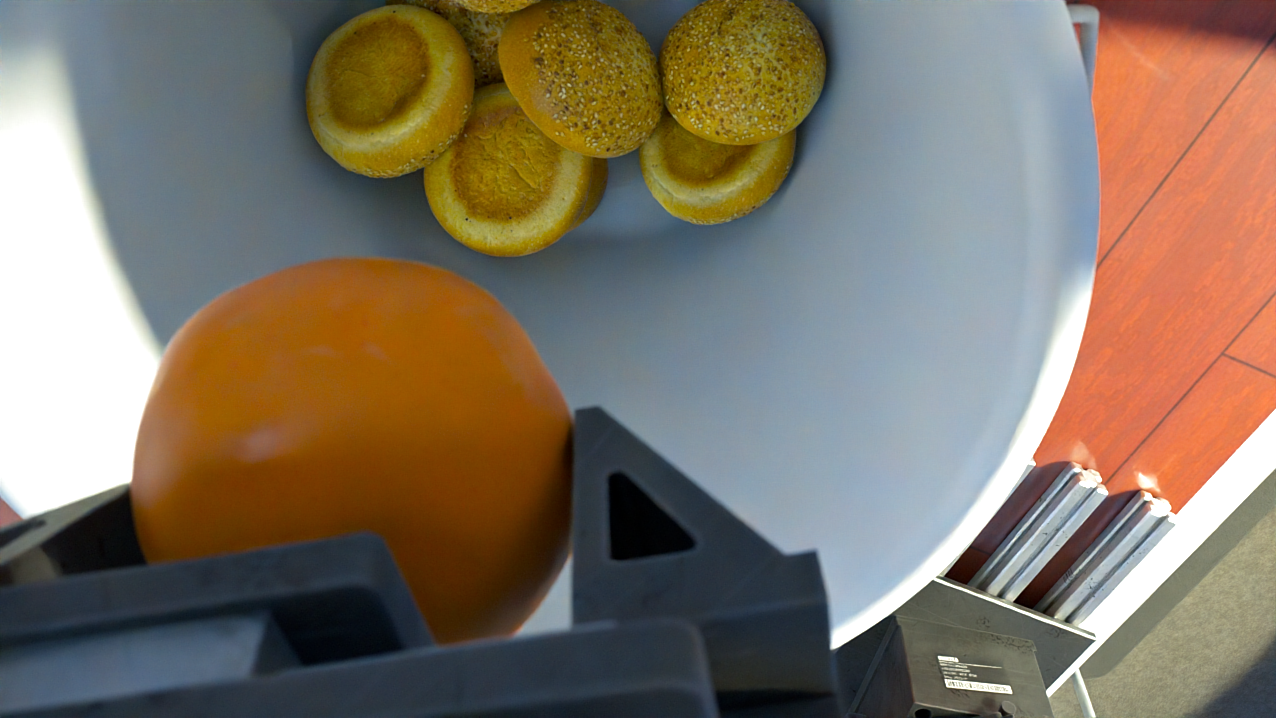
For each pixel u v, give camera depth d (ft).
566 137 1.373
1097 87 1.570
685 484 0.475
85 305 1.012
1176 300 1.753
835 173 1.348
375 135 1.332
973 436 0.846
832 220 1.307
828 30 1.478
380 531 0.464
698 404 1.305
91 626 0.354
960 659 1.999
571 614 0.424
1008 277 0.791
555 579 0.534
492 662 0.313
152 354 1.083
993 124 0.749
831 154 1.384
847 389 1.093
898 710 1.955
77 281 1.005
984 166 0.803
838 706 0.440
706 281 1.519
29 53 0.888
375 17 1.396
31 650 0.358
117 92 1.042
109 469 0.993
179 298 1.140
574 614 0.424
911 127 1.042
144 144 1.103
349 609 0.356
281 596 0.350
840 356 1.139
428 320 0.474
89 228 1.023
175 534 0.468
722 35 1.387
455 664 0.314
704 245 1.604
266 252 1.296
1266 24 1.504
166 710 0.318
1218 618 5.294
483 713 0.302
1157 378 1.837
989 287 0.830
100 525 0.502
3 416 0.910
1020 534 2.014
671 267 1.602
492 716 0.303
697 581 0.427
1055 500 1.940
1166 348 1.804
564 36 1.348
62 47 0.931
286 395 0.448
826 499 1.025
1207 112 1.579
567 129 1.361
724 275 1.500
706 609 0.415
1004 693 1.947
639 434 1.308
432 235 1.597
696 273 1.553
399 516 0.463
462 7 1.434
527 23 1.361
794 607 0.410
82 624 0.353
